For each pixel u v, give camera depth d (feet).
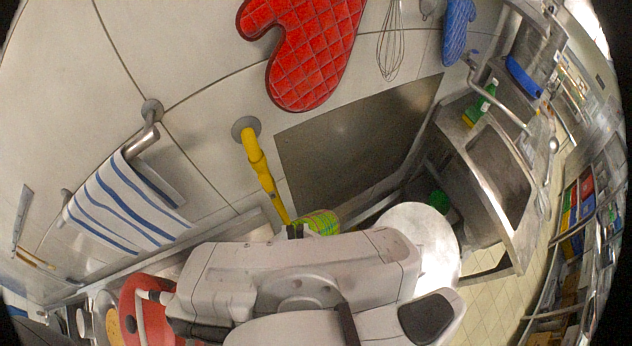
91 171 0.618
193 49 0.618
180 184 1.120
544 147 1.622
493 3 0.890
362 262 0.426
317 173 1.840
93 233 0.621
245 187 1.494
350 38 0.764
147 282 1.044
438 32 1.080
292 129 1.255
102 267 1.210
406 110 1.737
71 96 0.329
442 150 3.309
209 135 0.983
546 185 1.217
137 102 0.613
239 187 1.458
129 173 0.592
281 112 1.118
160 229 0.943
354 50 0.988
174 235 1.070
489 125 2.003
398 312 0.211
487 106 1.874
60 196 0.484
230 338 0.195
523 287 2.384
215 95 0.833
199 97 0.793
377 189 3.299
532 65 1.019
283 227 0.677
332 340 0.168
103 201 0.578
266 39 0.749
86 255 0.937
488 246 1.634
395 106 1.596
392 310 0.217
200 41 0.610
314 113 1.248
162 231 0.963
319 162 1.710
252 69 0.831
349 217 3.812
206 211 1.479
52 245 0.519
